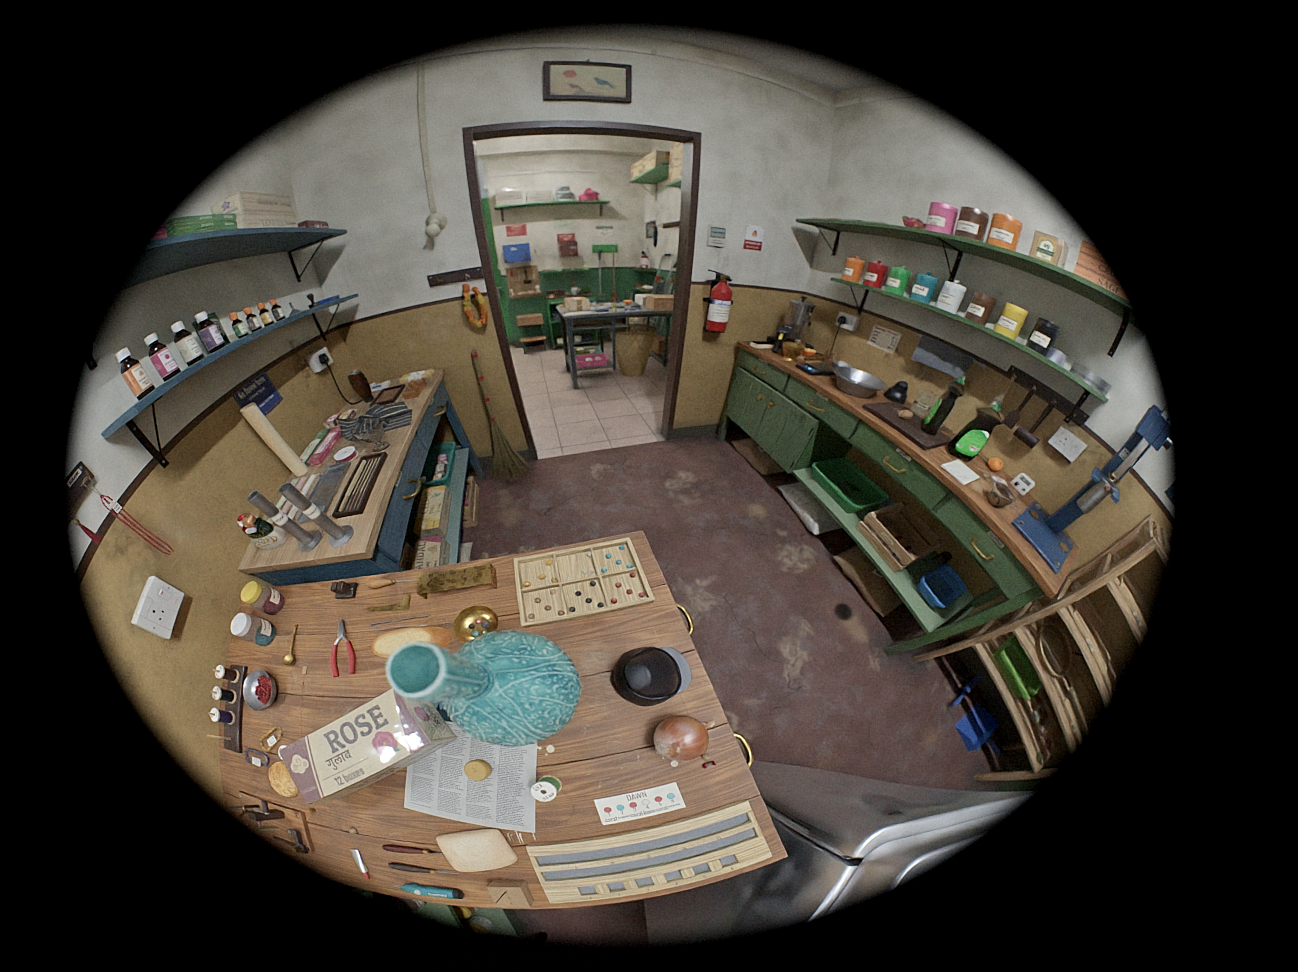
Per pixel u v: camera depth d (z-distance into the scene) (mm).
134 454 222
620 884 159
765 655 1090
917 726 728
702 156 794
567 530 1607
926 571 1023
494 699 254
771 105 528
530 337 3731
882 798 261
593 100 513
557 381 3030
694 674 436
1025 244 326
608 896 137
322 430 910
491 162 1950
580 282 3478
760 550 1493
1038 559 461
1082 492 399
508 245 2792
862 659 1018
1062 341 393
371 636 459
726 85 448
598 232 2972
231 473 517
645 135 716
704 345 1658
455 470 1549
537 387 2932
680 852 204
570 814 261
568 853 204
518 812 257
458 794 268
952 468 744
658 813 262
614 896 137
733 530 1595
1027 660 548
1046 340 402
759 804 259
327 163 431
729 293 1302
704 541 1545
